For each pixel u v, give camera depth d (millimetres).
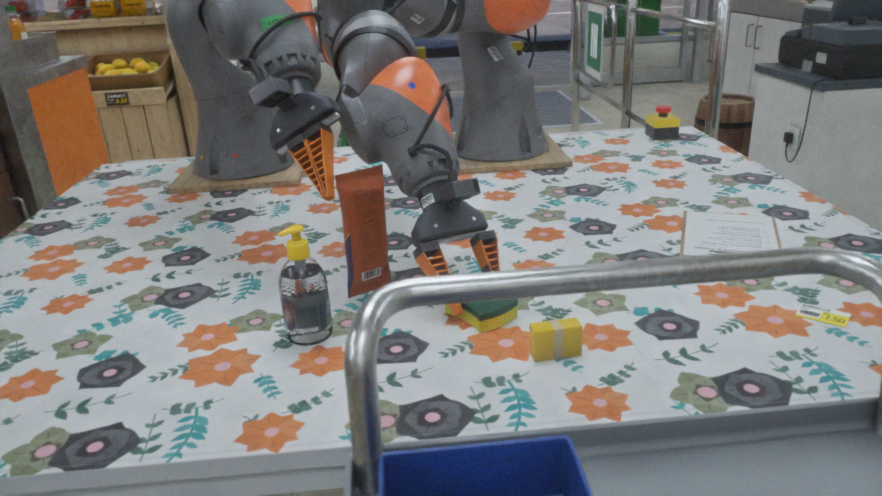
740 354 865
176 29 1504
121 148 3555
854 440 535
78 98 2429
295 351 919
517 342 915
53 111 2241
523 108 1638
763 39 3908
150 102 3473
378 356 898
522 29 1569
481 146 1646
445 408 790
